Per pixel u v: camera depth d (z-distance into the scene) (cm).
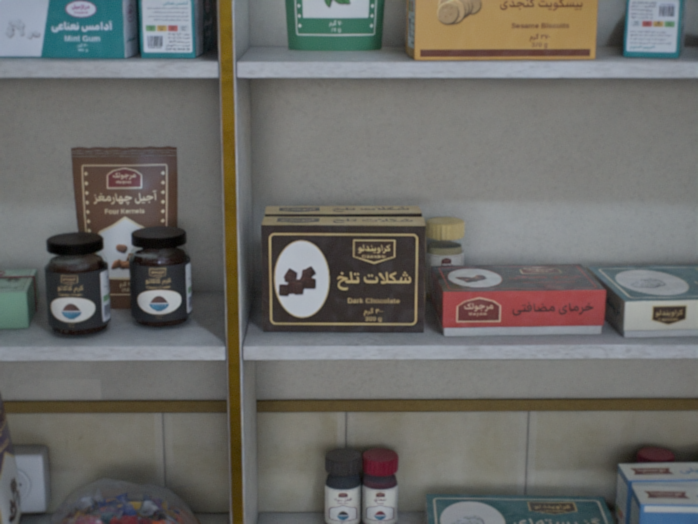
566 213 154.1
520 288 136.9
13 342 134.7
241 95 133.7
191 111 150.0
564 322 137.2
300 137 151.1
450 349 134.1
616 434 162.0
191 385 159.2
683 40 140.4
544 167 152.6
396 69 126.1
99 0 127.5
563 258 155.6
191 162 151.7
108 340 135.4
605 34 148.5
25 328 139.8
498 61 126.4
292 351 133.8
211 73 125.9
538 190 153.3
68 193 152.4
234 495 137.6
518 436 161.8
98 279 135.5
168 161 146.0
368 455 156.7
